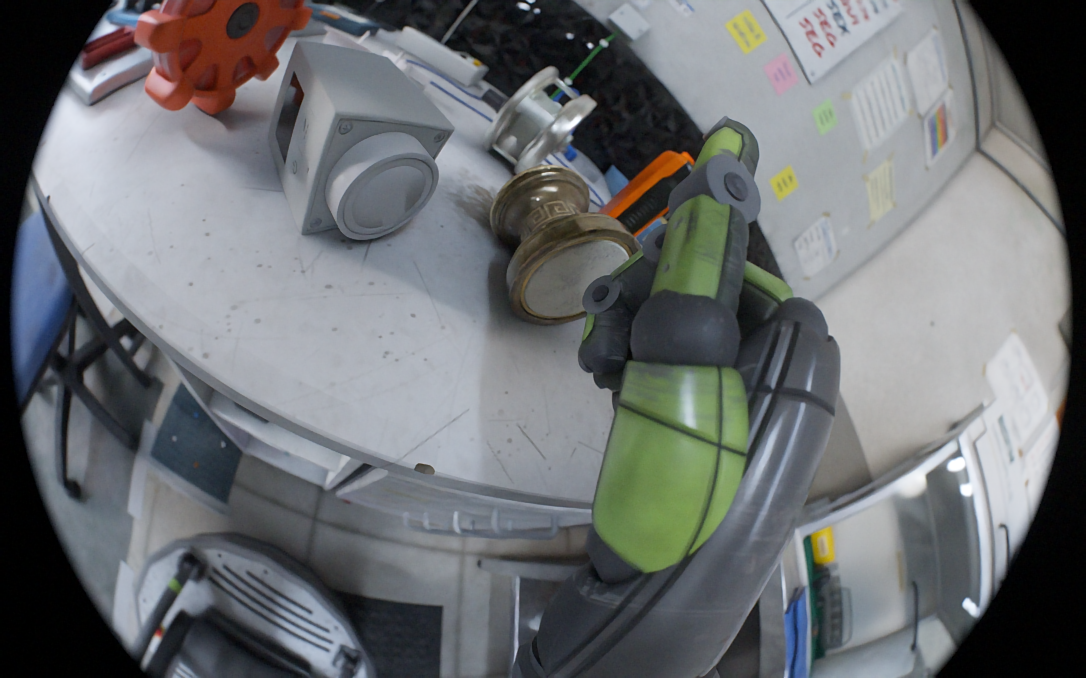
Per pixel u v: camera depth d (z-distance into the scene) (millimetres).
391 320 101
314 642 215
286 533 445
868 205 517
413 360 99
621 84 438
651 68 412
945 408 281
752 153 56
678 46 371
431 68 301
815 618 194
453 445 92
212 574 164
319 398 70
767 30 296
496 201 148
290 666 135
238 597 175
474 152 225
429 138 96
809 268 719
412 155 83
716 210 52
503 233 160
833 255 669
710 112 459
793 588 217
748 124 460
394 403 86
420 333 107
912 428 369
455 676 429
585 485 118
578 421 138
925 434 320
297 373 68
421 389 95
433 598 582
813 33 254
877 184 460
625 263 92
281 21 62
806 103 385
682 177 213
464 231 158
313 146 68
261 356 62
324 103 60
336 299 89
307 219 84
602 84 441
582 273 132
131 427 219
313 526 508
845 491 481
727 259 50
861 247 628
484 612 632
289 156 79
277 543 412
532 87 180
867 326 615
